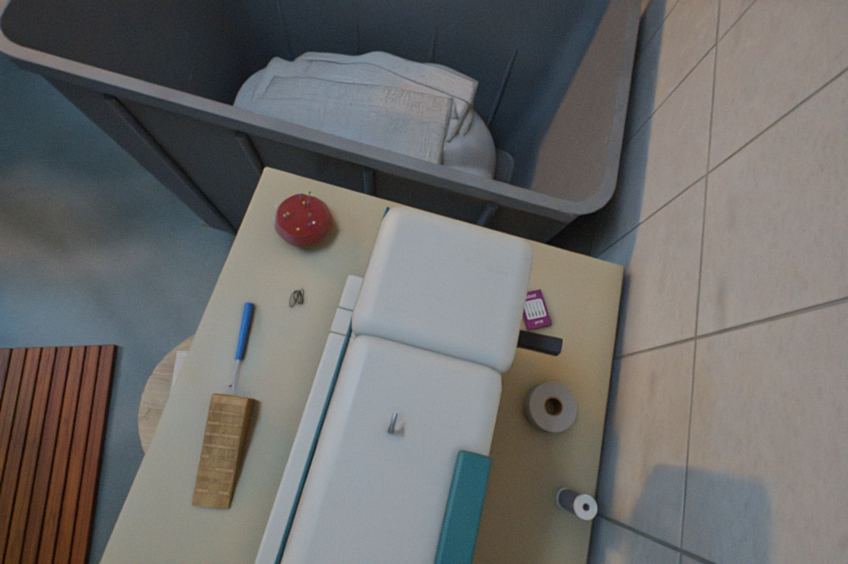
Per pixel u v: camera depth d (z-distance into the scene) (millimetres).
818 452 297
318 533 234
